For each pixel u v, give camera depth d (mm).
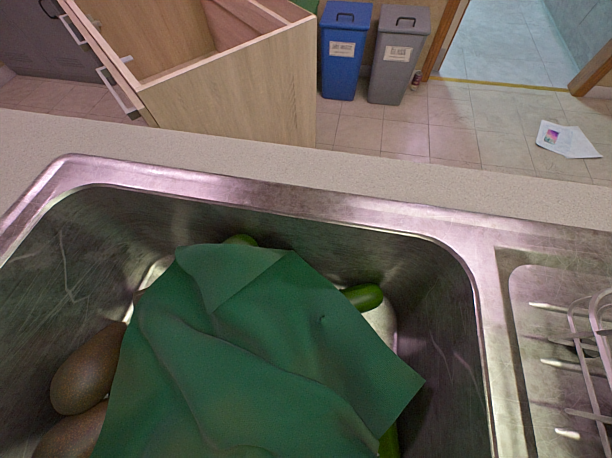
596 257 217
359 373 247
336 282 382
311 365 297
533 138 1521
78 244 292
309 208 248
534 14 2238
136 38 986
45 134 310
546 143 1497
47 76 1917
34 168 284
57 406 255
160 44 1048
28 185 272
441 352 237
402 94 1608
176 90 516
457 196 253
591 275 216
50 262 267
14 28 1608
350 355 259
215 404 253
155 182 267
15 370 250
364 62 1775
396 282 324
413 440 255
